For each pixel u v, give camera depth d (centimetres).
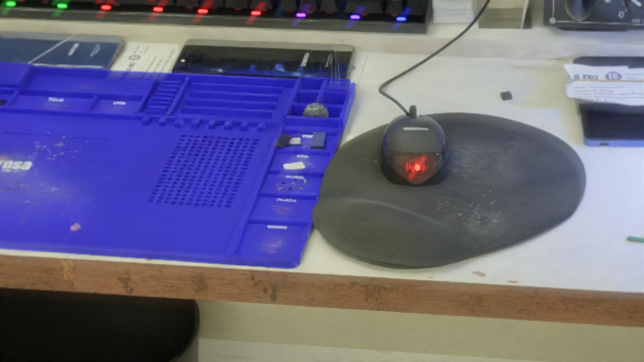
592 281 120.0
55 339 203.6
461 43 153.6
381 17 154.5
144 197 131.7
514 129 139.8
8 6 159.0
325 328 200.7
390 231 122.9
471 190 130.6
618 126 139.2
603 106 142.3
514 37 153.3
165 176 134.9
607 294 119.0
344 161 134.6
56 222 128.5
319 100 143.7
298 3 155.8
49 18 158.6
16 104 146.8
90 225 128.0
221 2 156.1
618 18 151.2
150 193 132.2
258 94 146.2
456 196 129.8
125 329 203.6
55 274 125.3
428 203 128.8
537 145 137.3
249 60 152.3
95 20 158.0
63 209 130.3
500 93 146.4
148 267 123.7
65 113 144.4
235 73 149.9
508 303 120.6
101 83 150.2
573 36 153.2
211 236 126.1
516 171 133.4
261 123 141.5
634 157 136.3
